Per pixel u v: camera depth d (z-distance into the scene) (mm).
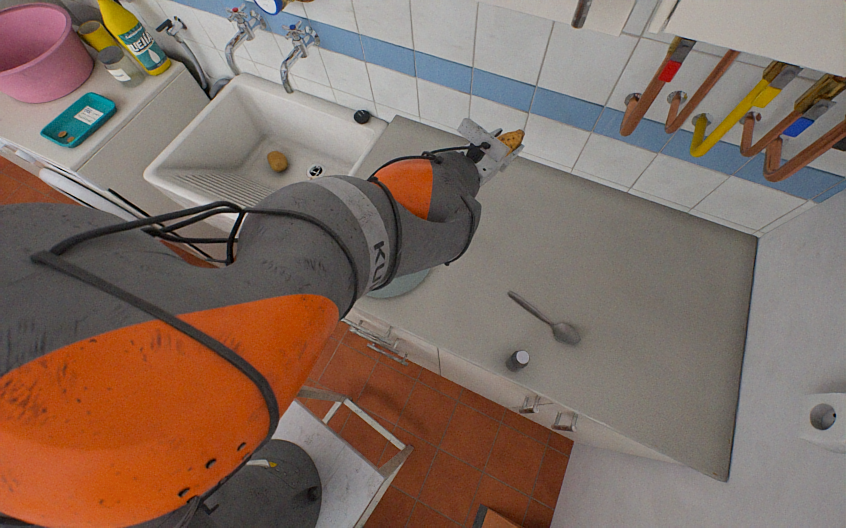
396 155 1008
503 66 781
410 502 1426
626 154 836
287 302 231
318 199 313
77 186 1296
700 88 546
